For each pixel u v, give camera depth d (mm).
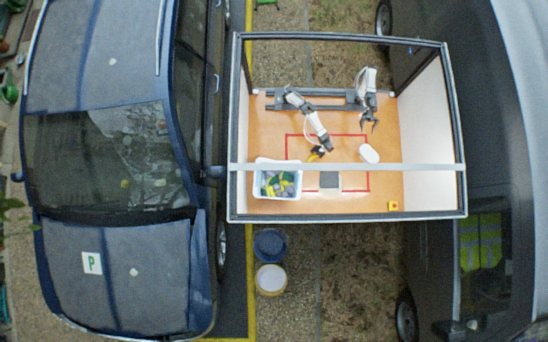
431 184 1940
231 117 1587
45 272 2259
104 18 1967
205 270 2263
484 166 1653
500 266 2578
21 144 2006
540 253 1243
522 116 1358
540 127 1322
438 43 1653
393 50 2899
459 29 1791
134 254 2215
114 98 1929
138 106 2724
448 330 1626
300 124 2505
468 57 1743
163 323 2268
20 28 3526
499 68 1486
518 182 1395
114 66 1927
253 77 3448
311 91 2504
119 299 2226
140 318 2252
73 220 2337
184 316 2273
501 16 1428
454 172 1643
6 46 3389
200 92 2443
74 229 2218
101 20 1965
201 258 2258
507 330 1344
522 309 1275
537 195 1281
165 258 2230
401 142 2473
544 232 1251
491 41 1517
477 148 1726
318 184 2436
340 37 1653
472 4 1615
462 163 1548
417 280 2469
